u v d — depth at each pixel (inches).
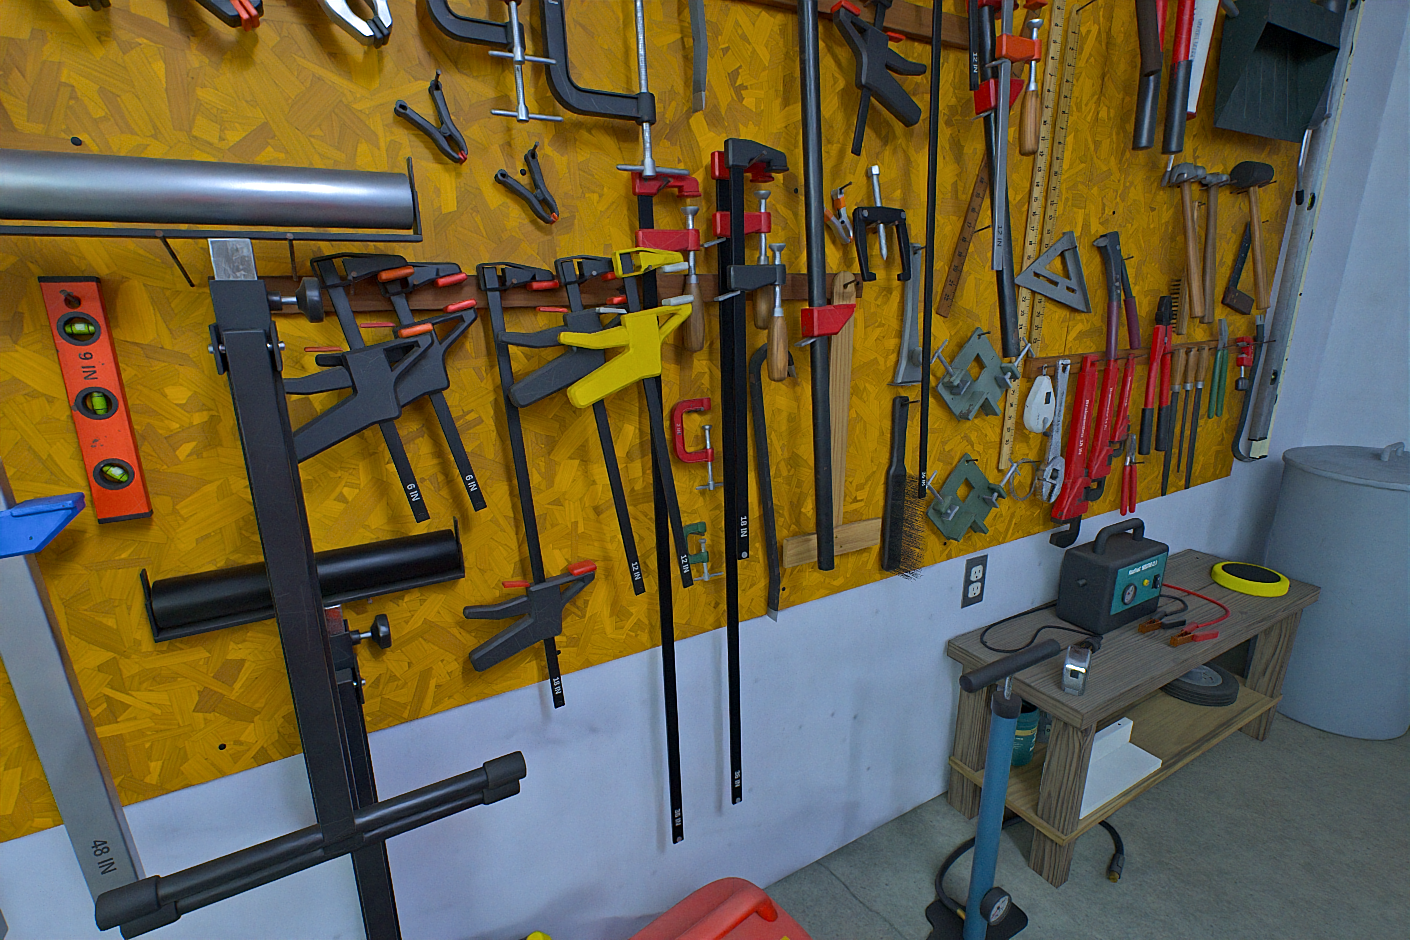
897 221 41.43
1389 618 65.94
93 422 25.18
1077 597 58.45
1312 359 81.51
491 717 38.01
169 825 31.10
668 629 39.58
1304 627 70.85
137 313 25.86
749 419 41.43
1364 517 65.11
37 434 25.26
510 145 31.00
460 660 35.79
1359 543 65.79
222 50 25.28
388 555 30.82
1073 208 51.93
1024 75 46.02
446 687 35.76
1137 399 63.10
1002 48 38.52
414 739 36.04
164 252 25.83
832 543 41.27
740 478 37.67
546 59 28.13
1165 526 72.91
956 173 45.07
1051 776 52.22
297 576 24.32
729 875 51.22
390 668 34.03
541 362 34.13
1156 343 59.53
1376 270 77.69
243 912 33.73
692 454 38.99
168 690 29.39
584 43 31.54
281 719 32.01
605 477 37.47
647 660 42.51
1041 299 51.96
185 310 26.57
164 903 24.79
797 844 54.42
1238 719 65.38
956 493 53.12
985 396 49.20
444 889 39.15
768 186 38.21
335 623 30.55
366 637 31.84
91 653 27.70
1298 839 57.83
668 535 38.18
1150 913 51.24
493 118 30.38
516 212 31.83
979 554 57.32
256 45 25.73
